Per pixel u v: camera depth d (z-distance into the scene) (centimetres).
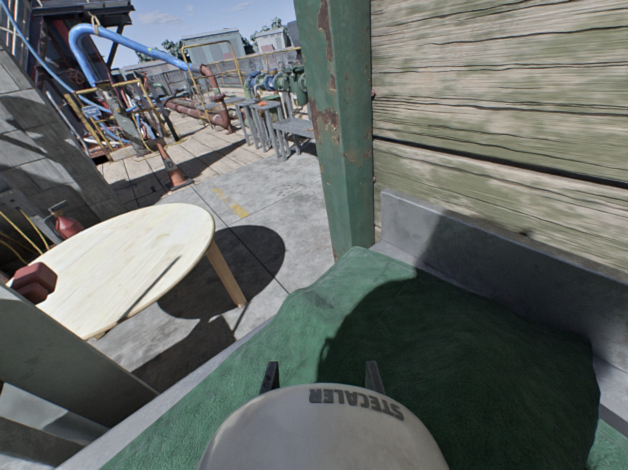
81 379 20.0
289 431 6.3
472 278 23.6
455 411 14.1
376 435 6.2
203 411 18.9
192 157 387.3
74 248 121.6
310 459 5.6
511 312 20.7
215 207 242.8
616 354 17.1
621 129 17.2
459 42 22.1
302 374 19.7
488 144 24.2
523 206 24.3
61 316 86.3
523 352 17.2
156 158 414.0
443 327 20.0
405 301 23.5
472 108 23.8
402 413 7.4
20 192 187.2
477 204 27.9
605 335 17.1
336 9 24.4
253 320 133.3
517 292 20.6
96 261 109.8
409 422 7.1
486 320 19.4
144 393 24.3
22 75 179.0
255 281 155.8
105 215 242.7
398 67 27.5
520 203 24.4
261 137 338.3
